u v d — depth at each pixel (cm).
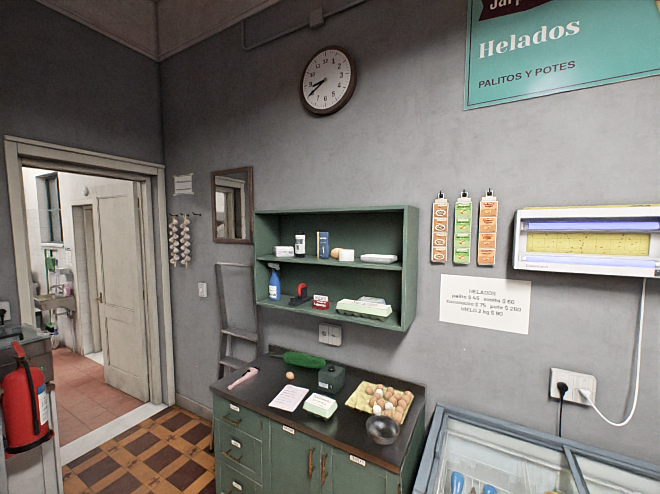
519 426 133.5
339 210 149.5
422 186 152.5
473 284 143.6
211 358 253.3
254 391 163.4
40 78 192.2
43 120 194.4
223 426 168.5
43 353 158.9
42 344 158.4
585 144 118.7
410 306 145.5
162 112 262.5
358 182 170.7
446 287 150.1
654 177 109.5
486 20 132.0
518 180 131.2
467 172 141.3
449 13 140.1
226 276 235.4
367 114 164.8
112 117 229.7
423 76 148.2
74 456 220.0
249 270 221.7
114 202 286.8
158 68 259.5
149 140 255.3
